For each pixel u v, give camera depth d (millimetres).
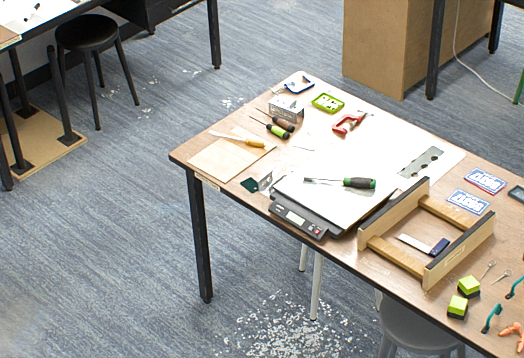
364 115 3262
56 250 3854
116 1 4428
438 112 4507
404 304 2599
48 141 4401
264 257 3782
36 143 4392
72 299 3638
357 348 3404
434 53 4399
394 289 2621
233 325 3508
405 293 2608
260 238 3868
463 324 2514
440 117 4475
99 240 3891
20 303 3631
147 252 3827
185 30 5177
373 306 3558
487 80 4703
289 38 5075
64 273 3749
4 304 3630
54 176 4227
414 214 2859
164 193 4110
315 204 2840
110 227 3951
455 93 4624
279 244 3837
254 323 3512
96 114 4437
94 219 3993
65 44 4254
